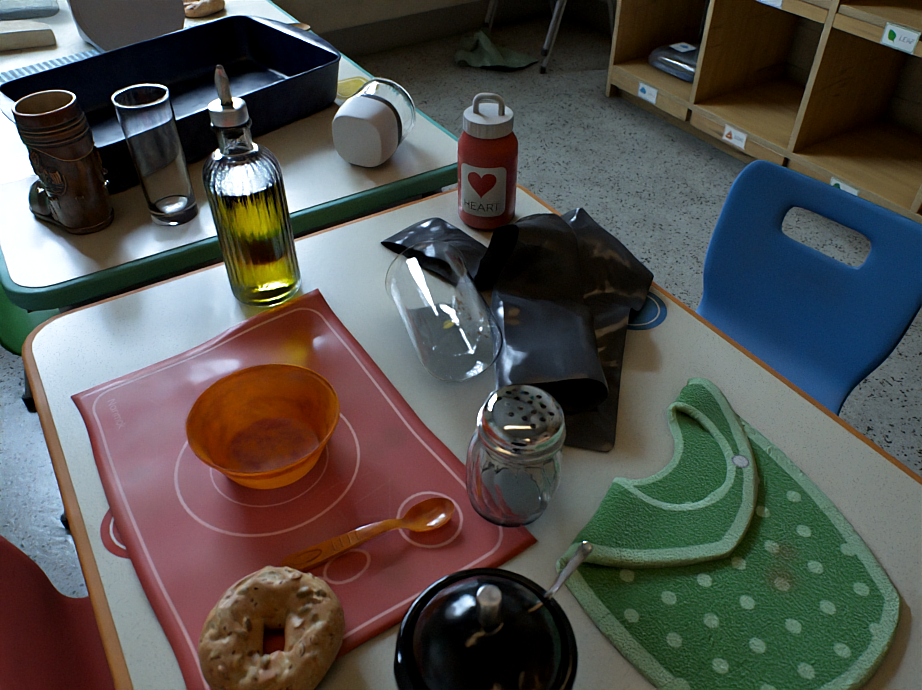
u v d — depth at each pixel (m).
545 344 0.679
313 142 1.063
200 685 0.489
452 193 0.956
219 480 0.614
